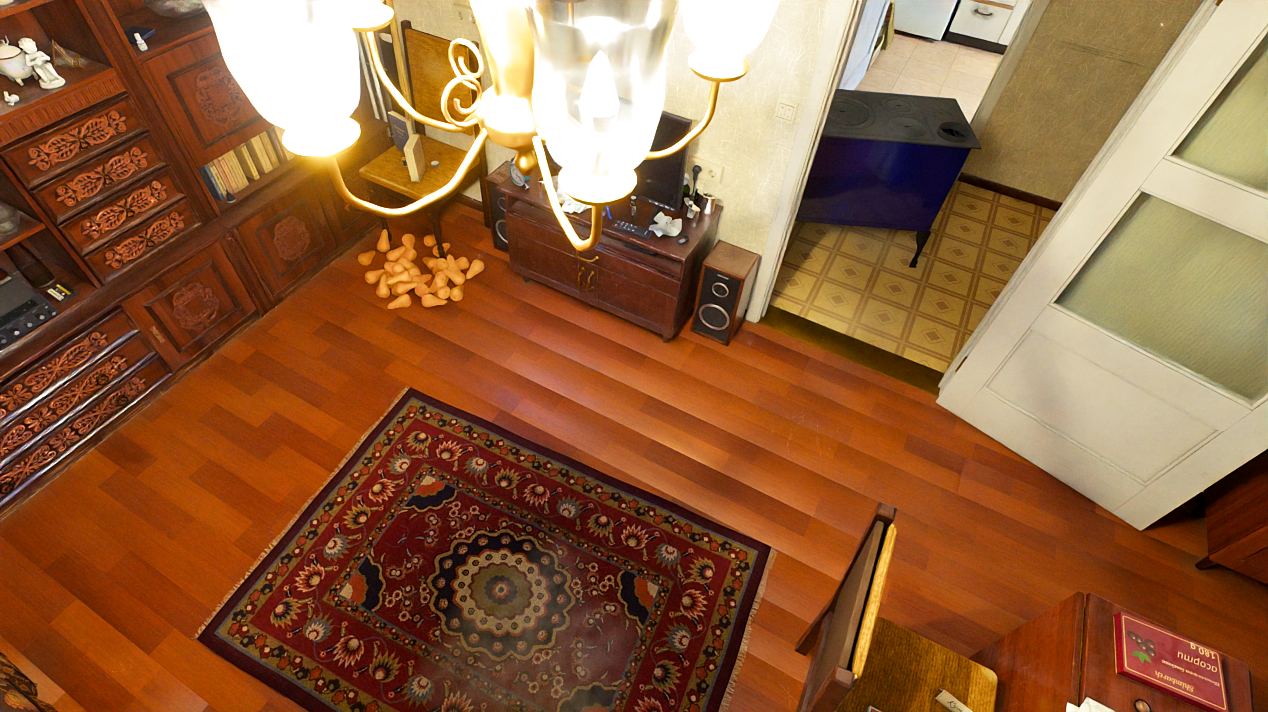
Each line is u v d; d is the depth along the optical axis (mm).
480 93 727
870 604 1351
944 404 2922
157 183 2480
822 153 3094
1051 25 3381
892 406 2936
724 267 2821
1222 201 1829
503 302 3264
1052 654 1646
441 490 2560
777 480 2662
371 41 834
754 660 2202
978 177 4077
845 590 1650
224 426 2720
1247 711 1471
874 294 3416
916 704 1701
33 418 2358
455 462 2645
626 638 2223
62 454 2504
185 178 2591
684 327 3203
